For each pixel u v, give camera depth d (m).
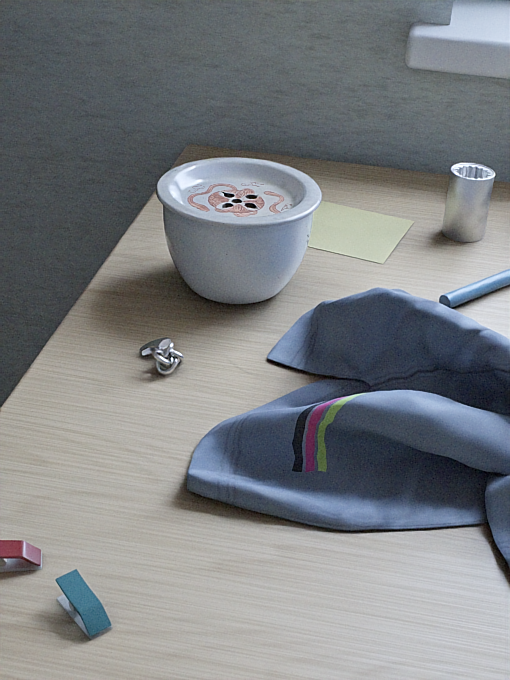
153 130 0.909
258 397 0.567
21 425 0.535
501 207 0.798
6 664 0.405
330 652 0.418
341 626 0.430
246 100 0.879
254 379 0.581
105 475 0.505
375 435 0.509
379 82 0.850
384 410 0.497
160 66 0.879
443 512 0.491
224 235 0.606
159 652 0.414
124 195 0.945
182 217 0.614
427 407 0.500
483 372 0.525
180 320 0.632
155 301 0.650
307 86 0.863
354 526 0.479
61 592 0.439
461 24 0.820
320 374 0.584
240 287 0.629
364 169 0.848
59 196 0.959
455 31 0.802
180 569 0.453
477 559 0.468
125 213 0.954
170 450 0.524
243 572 0.454
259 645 0.420
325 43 0.843
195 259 0.622
